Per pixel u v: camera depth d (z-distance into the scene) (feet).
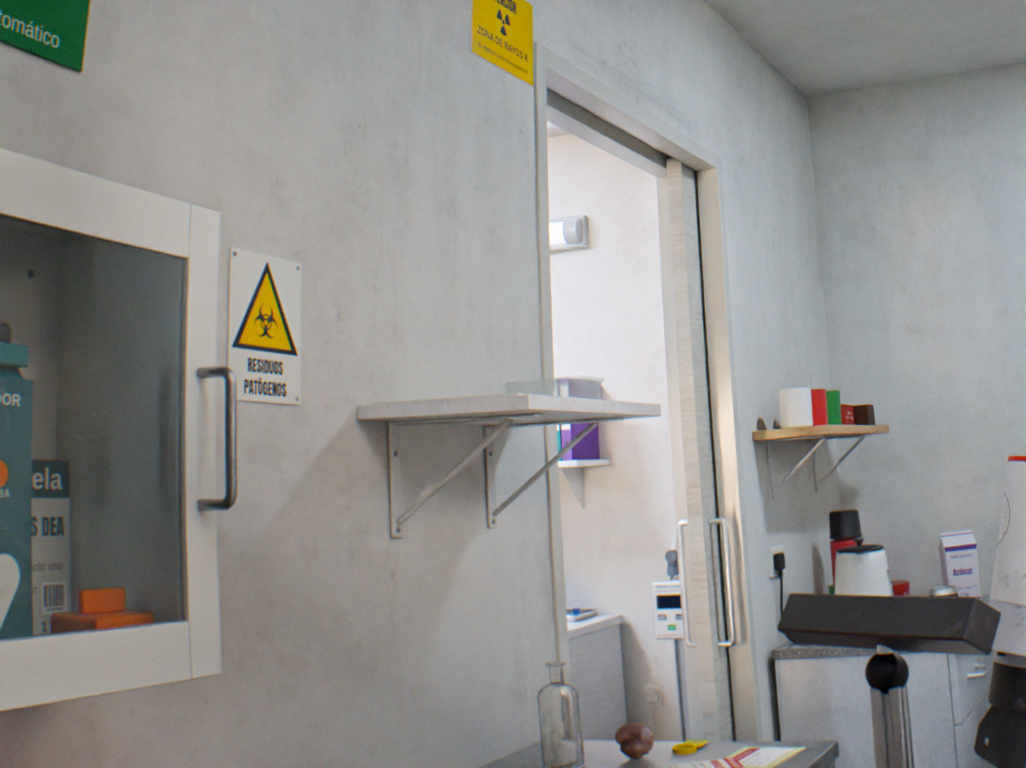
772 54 11.773
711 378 9.388
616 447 12.628
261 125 4.590
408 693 4.743
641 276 13.107
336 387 4.754
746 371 9.787
